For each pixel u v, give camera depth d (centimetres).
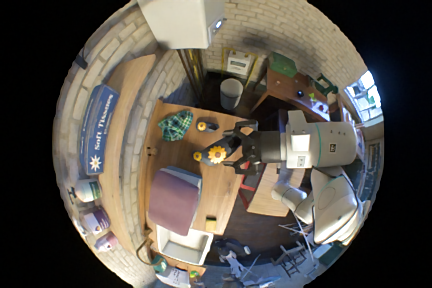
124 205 39.5
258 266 113.2
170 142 62.9
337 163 11.9
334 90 60.8
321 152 13.7
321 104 82.7
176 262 54.0
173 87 74.8
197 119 63.8
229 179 61.2
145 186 60.8
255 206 69.2
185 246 79.0
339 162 11.4
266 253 135.3
